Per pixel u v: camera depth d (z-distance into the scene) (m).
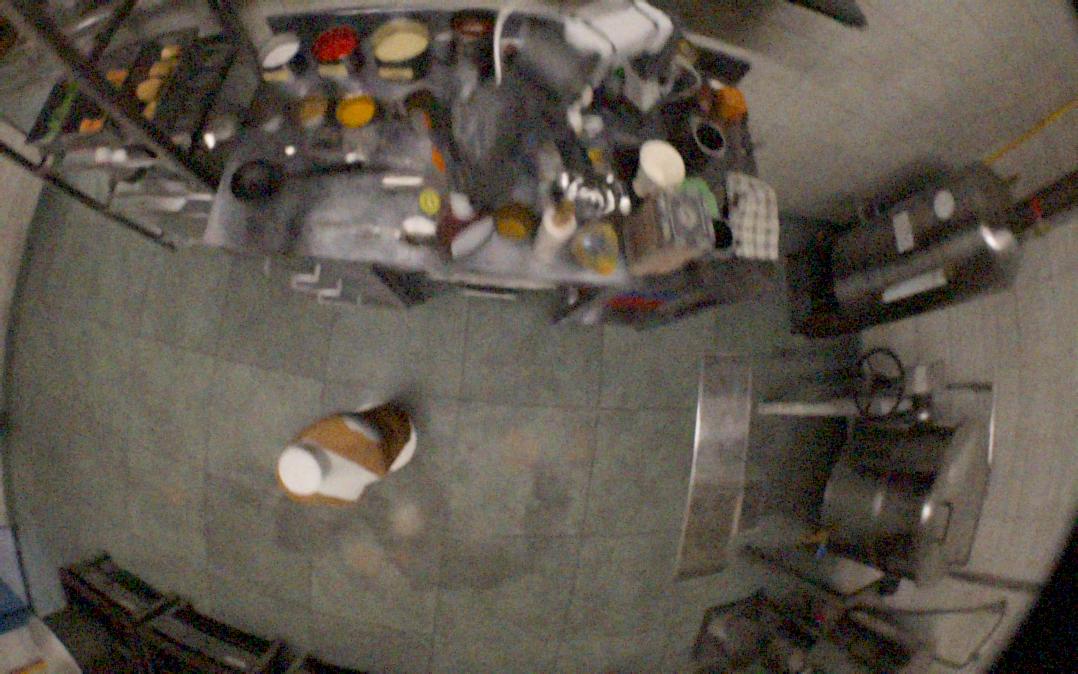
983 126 0.550
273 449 1.469
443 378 1.555
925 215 0.761
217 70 0.862
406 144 0.873
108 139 0.773
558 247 0.720
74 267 1.698
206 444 1.463
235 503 1.392
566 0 0.821
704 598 1.229
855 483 0.799
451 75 0.926
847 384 1.475
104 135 0.749
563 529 1.376
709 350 1.562
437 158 0.814
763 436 1.440
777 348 1.550
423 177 0.842
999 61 0.311
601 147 0.868
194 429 1.479
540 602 1.280
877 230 1.024
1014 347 0.463
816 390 1.481
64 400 1.477
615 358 1.565
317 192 0.844
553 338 1.593
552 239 0.679
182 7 0.817
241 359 1.572
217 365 1.563
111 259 1.707
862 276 1.087
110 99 0.524
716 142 0.801
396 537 1.374
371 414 1.153
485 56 0.838
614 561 1.323
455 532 1.382
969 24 0.319
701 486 1.395
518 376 1.554
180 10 0.826
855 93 0.790
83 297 1.647
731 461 1.419
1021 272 0.460
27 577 1.037
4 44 0.445
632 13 0.422
